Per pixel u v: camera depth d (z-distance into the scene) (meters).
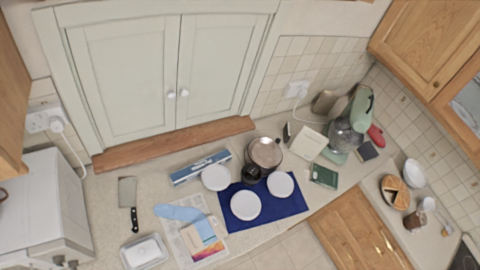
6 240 0.410
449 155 1.189
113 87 0.712
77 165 0.864
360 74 1.608
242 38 0.840
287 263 1.655
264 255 1.664
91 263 0.659
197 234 0.829
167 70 0.773
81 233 0.624
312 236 1.854
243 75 0.999
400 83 1.421
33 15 0.391
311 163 1.224
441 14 0.856
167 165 1.011
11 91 0.376
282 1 0.749
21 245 0.420
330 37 1.064
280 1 0.747
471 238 1.063
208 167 0.983
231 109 1.157
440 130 1.224
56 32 0.454
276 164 1.079
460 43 0.819
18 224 0.448
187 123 1.066
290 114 1.437
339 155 1.260
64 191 0.599
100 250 0.699
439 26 0.883
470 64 0.797
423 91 1.047
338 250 1.544
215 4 0.643
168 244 0.792
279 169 1.150
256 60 0.956
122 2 0.499
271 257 1.664
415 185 1.201
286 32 0.908
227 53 0.864
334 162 1.269
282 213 0.991
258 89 1.103
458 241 1.077
